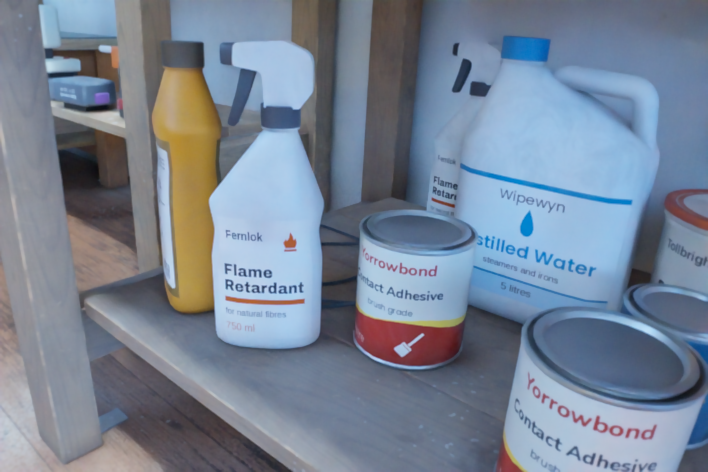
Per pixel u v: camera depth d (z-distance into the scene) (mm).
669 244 509
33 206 521
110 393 750
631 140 493
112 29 1572
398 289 471
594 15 752
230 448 668
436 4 902
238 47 427
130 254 1178
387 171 978
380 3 898
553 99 523
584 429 296
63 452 619
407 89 934
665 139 735
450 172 776
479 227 581
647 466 295
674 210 496
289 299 497
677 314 414
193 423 708
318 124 1070
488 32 858
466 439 418
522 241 555
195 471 631
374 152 986
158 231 861
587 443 297
